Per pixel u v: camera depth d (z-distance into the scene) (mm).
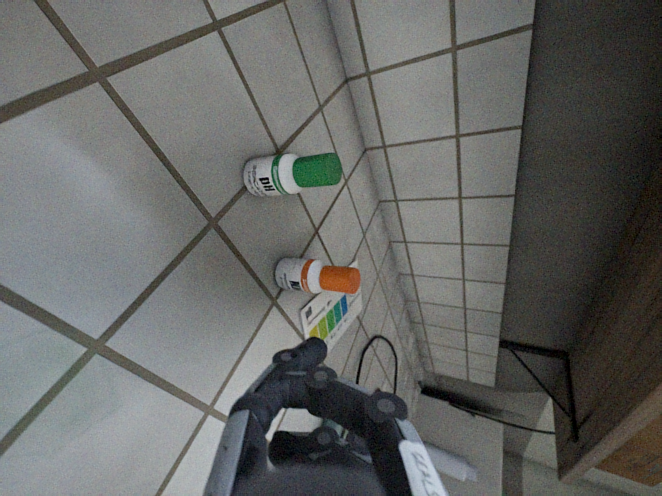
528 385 773
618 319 382
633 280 348
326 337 354
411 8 297
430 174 425
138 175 163
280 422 288
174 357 187
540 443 1034
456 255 522
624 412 351
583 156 341
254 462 95
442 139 382
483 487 787
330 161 195
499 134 350
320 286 248
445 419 927
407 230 525
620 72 278
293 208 289
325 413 125
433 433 912
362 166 431
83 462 147
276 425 283
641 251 333
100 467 154
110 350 155
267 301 262
